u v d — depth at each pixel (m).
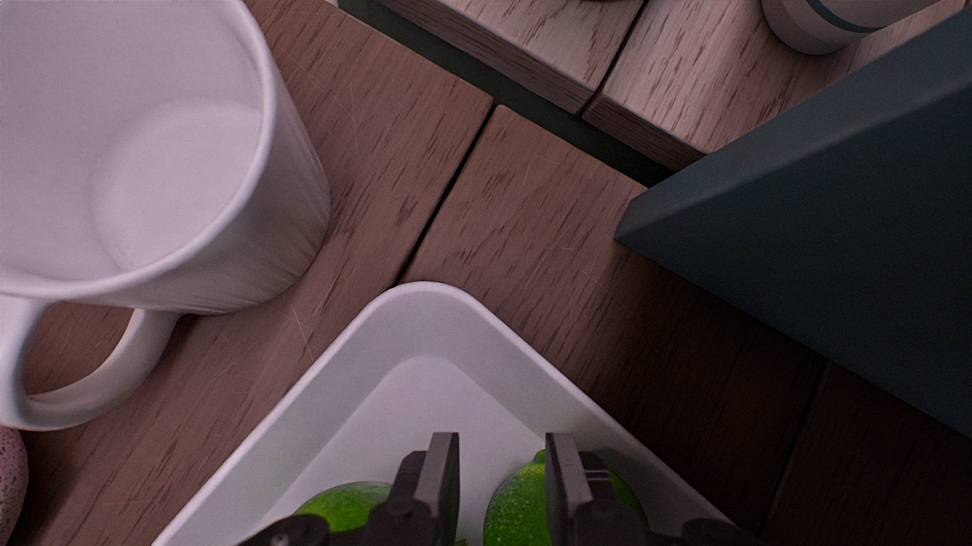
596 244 0.223
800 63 0.248
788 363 0.230
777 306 0.205
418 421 0.201
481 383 0.205
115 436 0.189
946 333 0.161
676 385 0.222
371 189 0.212
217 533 0.177
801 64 0.248
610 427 0.191
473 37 0.239
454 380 0.205
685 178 0.177
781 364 0.230
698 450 0.220
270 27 0.213
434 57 0.294
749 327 0.230
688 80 0.239
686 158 0.247
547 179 0.223
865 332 0.188
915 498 0.233
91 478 0.186
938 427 0.238
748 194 0.143
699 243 0.186
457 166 0.219
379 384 0.200
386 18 0.281
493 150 0.221
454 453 0.133
